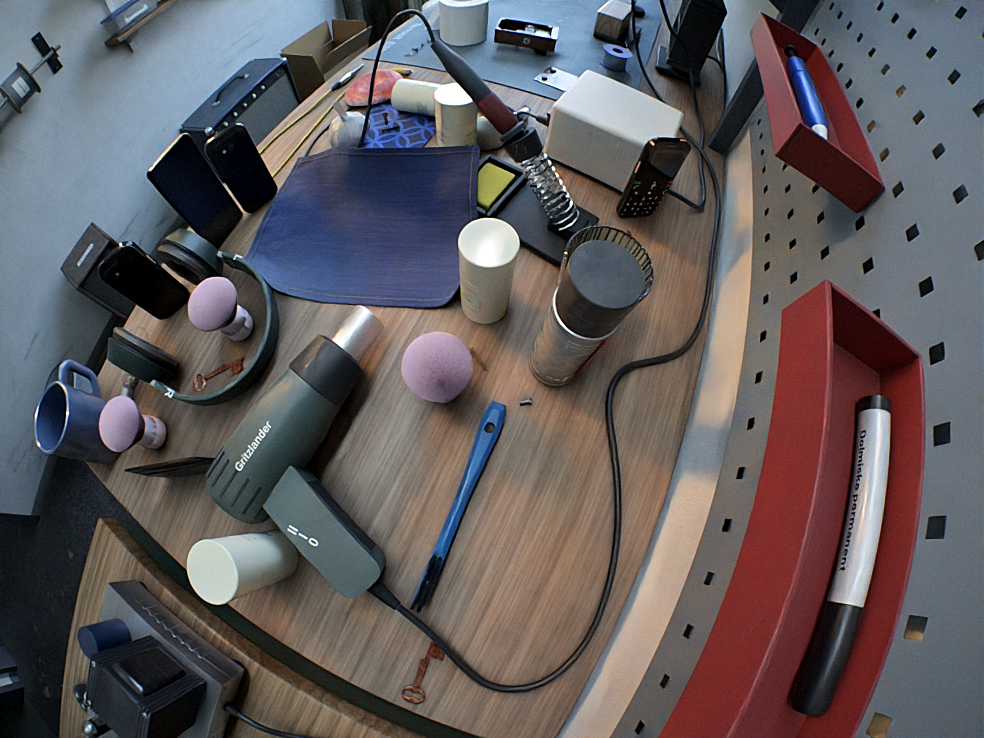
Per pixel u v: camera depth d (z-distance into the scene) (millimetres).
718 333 391
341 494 332
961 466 66
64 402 280
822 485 108
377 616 295
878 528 86
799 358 114
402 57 565
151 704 147
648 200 414
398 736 256
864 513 92
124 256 278
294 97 1520
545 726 260
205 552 211
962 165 76
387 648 285
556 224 400
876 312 157
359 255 413
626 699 223
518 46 585
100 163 936
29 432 917
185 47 1011
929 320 100
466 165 414
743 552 102
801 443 98
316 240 416
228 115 1207
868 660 66
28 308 826
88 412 277
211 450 337
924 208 106
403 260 414
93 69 690
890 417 102
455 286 399
